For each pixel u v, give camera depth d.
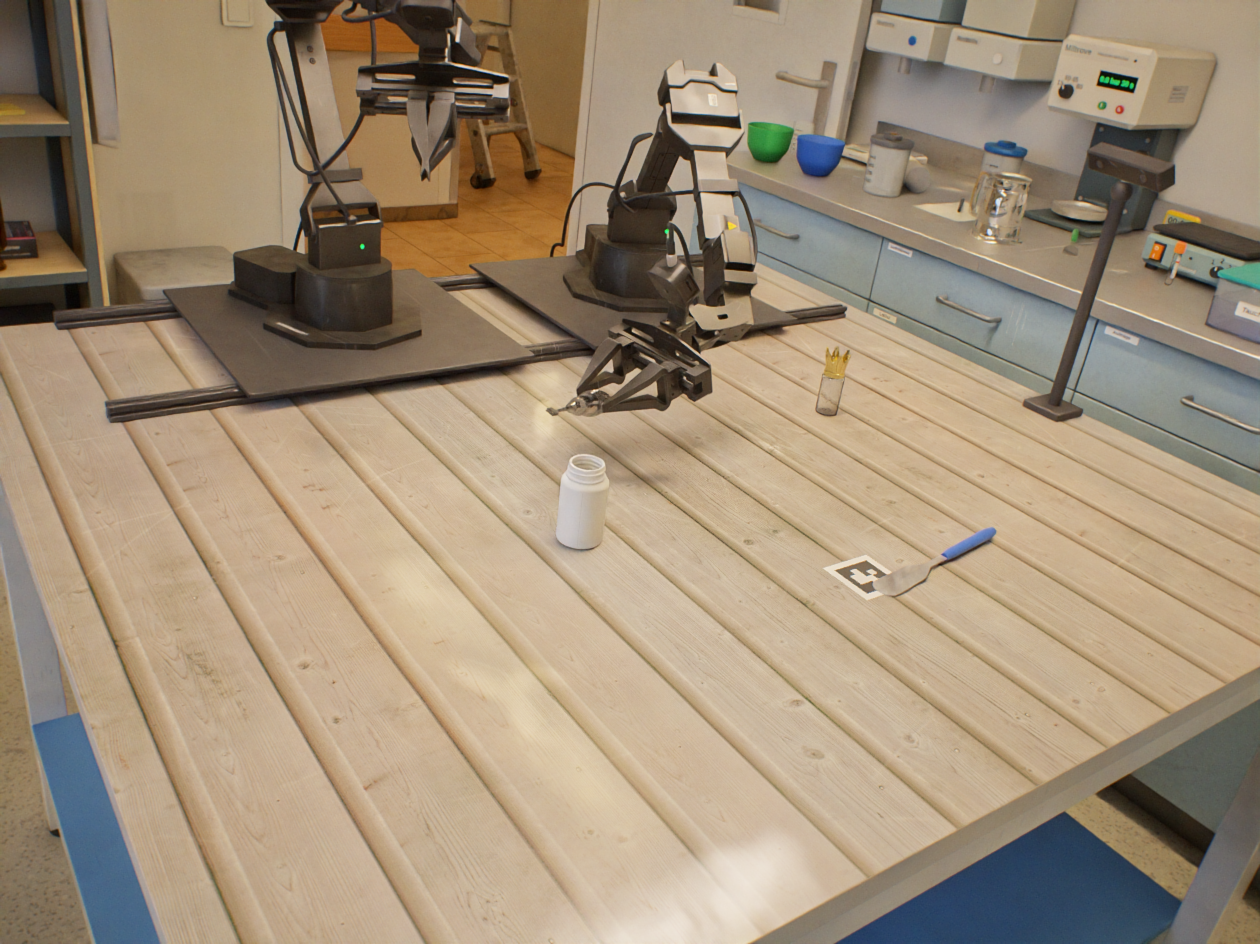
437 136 1.058
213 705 0.825
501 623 0.958
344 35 4.518
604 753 0.826
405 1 1.012
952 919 1.480
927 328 2.180
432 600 0.977
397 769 0.787
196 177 2.991
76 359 1.345
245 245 3.152
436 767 0.793
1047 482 1.341
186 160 2.957
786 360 1.617
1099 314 1.864
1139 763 0.992
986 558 1.157
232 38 2.891
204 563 0.989
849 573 1.098
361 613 0.948
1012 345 2.029
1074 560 1.174
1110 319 1.850
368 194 1.435
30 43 2.633
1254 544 1.255
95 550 0.988
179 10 2.789
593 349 1.548
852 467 1.318
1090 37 2.207
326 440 1.228
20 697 1.999
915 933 1.452
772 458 1.315
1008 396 1.587
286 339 1.408
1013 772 0.859
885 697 0.925
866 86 2.961
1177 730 1.012
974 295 2.076
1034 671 0.983
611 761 0.819
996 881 1.550
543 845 0.739
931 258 2.141
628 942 0.678
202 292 1.524
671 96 1.373
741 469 1.280
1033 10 2.362
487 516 1.119
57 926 1.588
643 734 0.850
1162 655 1.029
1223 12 2.199
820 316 1.792
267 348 1.375
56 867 1.678
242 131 3.009
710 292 1.298
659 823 0.769
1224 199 2.265
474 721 0.842
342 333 1.423
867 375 1.600
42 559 0.967
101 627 0.892
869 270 2.274
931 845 0.782
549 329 1.622
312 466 1.171
